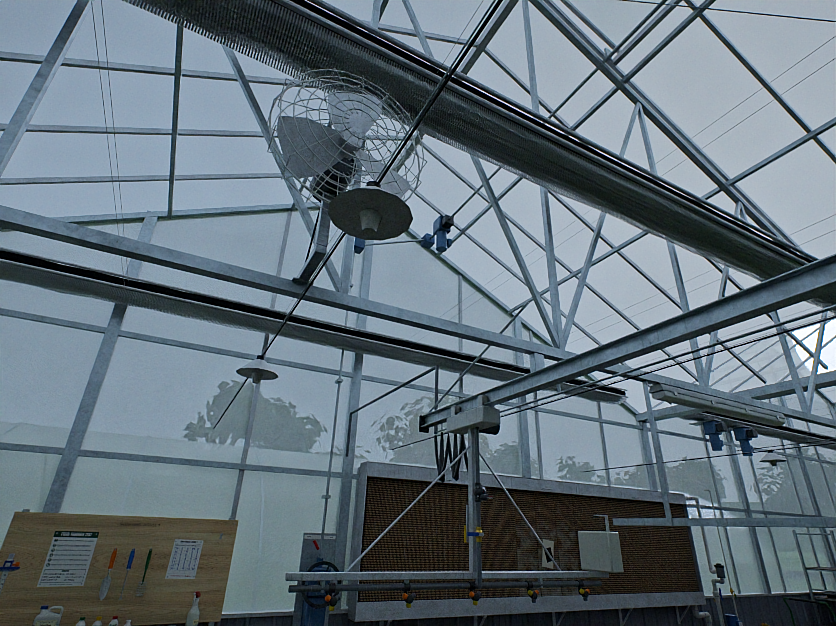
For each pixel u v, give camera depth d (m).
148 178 4.200
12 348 3.806
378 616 4.143
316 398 4.851
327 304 1.842
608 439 6.646
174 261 1.588
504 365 5.761
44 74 1.618
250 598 3.953
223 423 4.346
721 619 6.032
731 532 7.169
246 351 4.687
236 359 4.612
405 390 5.382
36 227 1.429
